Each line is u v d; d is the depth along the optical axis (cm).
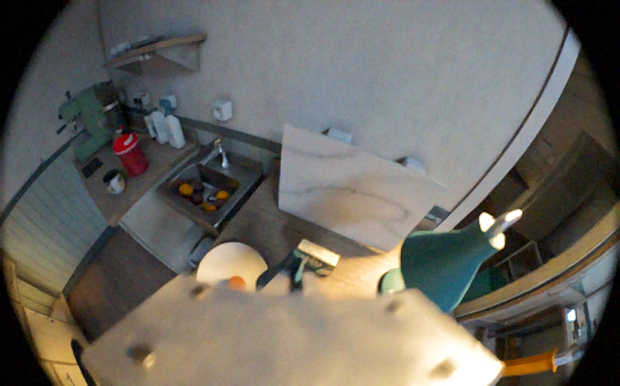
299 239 55.7
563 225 110.3
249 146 72.4
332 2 27.5
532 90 18.4
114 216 47.4
